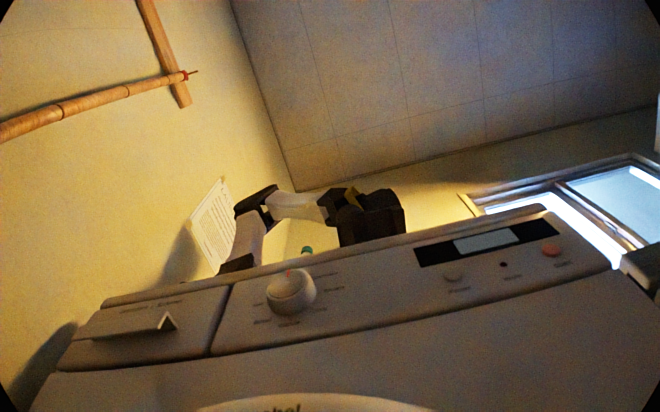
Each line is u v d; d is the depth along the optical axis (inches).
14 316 12.77
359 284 12.52
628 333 7.67
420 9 64.09
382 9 64.18
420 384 8.52
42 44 17.29
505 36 66.14
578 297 9.29
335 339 10.70
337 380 9.32
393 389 8.61
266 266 15.48
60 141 17.95
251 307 13.02
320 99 72.54
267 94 71.96
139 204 24.27
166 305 14.65
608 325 8.13
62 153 17.96
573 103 72.46
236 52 59.74
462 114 74.12
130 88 22.80
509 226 12.98
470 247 12.53
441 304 10.62
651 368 6.50
